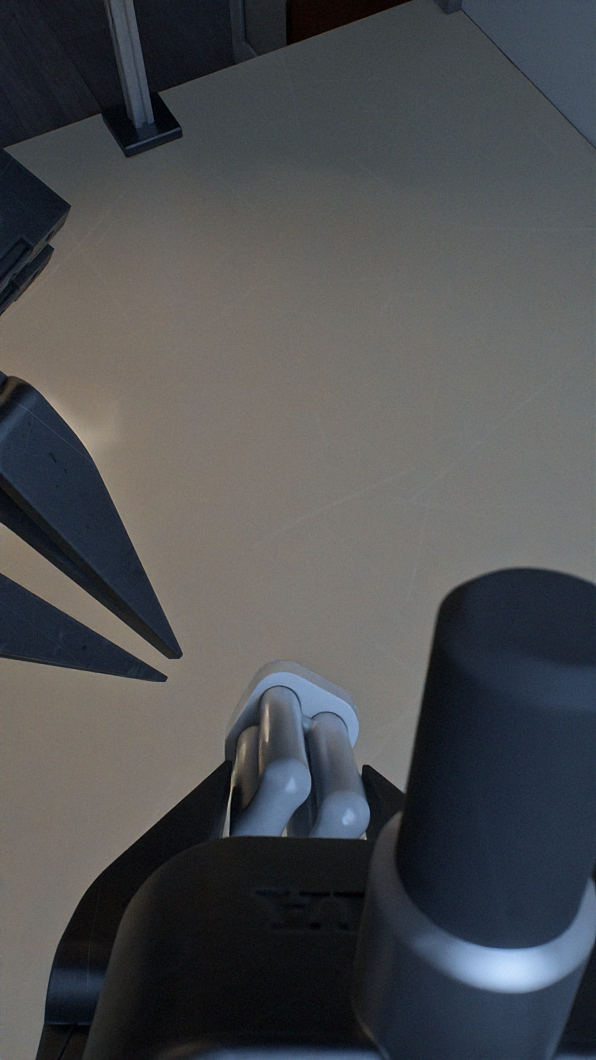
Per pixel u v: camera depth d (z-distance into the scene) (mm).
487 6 918
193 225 825
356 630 649
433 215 828
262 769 195
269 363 755
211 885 61
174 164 860
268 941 54
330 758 217
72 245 815
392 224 824
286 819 192
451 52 928
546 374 748
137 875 165
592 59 818
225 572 670
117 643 646
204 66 2124
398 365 754
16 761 610
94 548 213
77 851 584
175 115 889
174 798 598
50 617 207
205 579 668
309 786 193
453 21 949
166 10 2215
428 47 932
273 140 873
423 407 735
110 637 648
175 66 2125
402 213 830
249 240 816
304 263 804
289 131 879
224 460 714
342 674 635
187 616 655
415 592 662
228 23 2193
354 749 611
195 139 874
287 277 797
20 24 2194
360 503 696
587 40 814
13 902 570
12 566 674
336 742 229
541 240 814
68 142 873
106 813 594
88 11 2215
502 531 684
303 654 642
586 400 737
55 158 864
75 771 606
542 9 848
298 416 732
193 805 193
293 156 863
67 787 602
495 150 865
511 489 700
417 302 783
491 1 909
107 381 748
